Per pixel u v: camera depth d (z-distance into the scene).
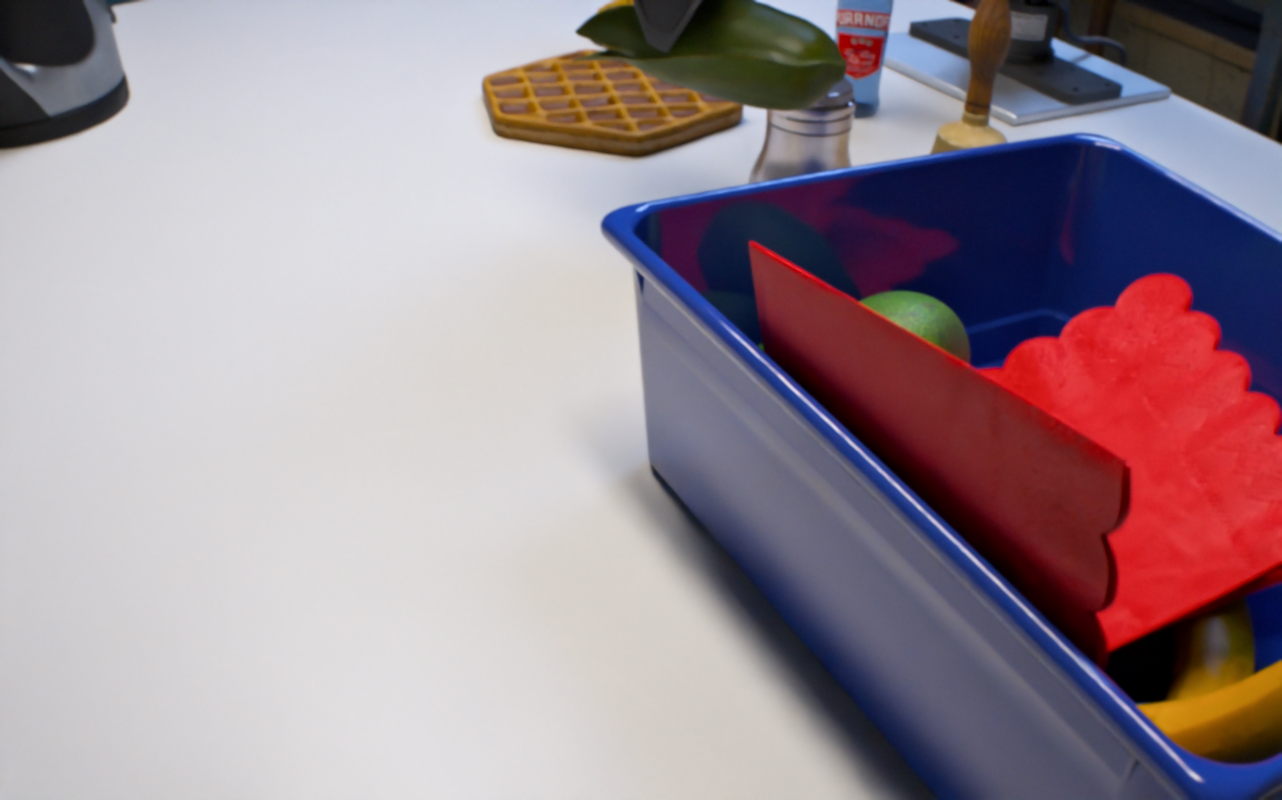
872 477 0.341
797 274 0.361
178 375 0.593
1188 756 0.252
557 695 0.430
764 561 0.452
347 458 0.541
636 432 0.562
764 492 0.429
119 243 0.709
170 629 0.449
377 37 1.030
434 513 0.512
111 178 0.788
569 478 0.533
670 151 0.826
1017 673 0.311
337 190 0.769
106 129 0.862
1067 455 0.269
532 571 0.484
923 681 0.365
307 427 0.559
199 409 0.569
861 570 0.379
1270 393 0.495
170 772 0.391
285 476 0.529
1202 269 0.518
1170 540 0.399
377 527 0.503
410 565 0.485
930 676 0.360
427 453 0.546
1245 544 0.377
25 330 0.626
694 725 0.419
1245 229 0.490
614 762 0.405
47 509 0.504
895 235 0.538
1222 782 0.245
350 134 0.846
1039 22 0.939
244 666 0.435
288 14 1.095
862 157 0.828
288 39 1.030
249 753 0.401
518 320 0.640
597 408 0.577
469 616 0.462
